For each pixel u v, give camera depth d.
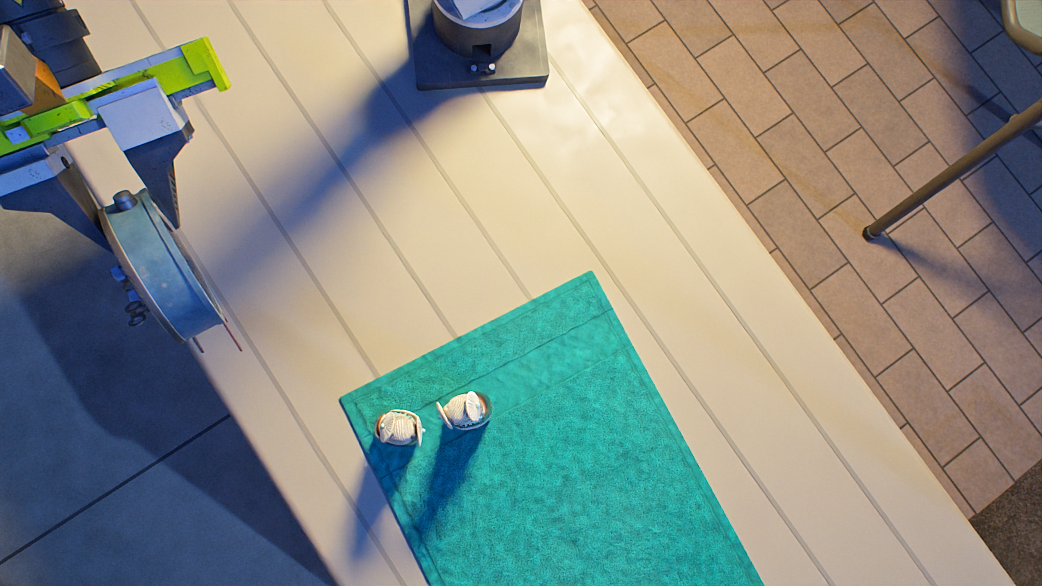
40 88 0.394
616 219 0.763
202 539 1.215
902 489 0.733
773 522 0.717
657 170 0.777
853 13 1.494
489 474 0.702
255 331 0.714
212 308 0.467
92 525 1.206
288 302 0.721
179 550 1.209
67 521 1.203
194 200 0.733
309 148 0.752
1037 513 1.330
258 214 0.735
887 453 0.739
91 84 0.418
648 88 1.428
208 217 0.731
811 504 0.723
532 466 0.706
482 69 0.758
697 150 1.412
